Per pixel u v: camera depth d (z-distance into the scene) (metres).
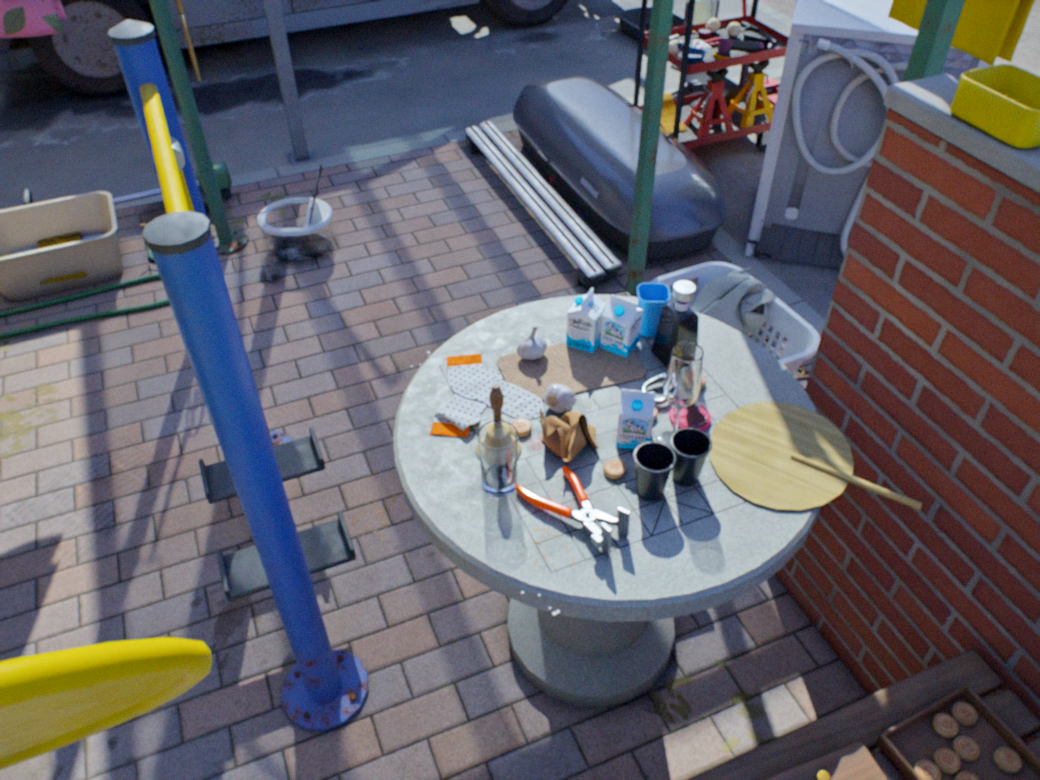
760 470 1.477
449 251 3.306
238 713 1.919
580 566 1.339
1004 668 1.509
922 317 1.465
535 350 1.673
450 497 1.447
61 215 3.267
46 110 4.310
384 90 4.440
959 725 1.432
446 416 1.568
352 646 2.041
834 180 2.945
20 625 2.095
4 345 2.909
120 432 2.590
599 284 3.101
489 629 2.070
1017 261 1.260
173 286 1.148
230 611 2.114
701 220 3.096
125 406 2.675
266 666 2.005
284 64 3.574
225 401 1.291
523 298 3.072
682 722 1.891
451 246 3.332
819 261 3.180
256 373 2.785
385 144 3.985
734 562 1.341
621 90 4.403
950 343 1.422
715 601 1.326
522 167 3.616
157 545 2.271
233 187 3.700
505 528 1.396
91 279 3.153
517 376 1.668
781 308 2.608
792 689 1.945
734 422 1.567
